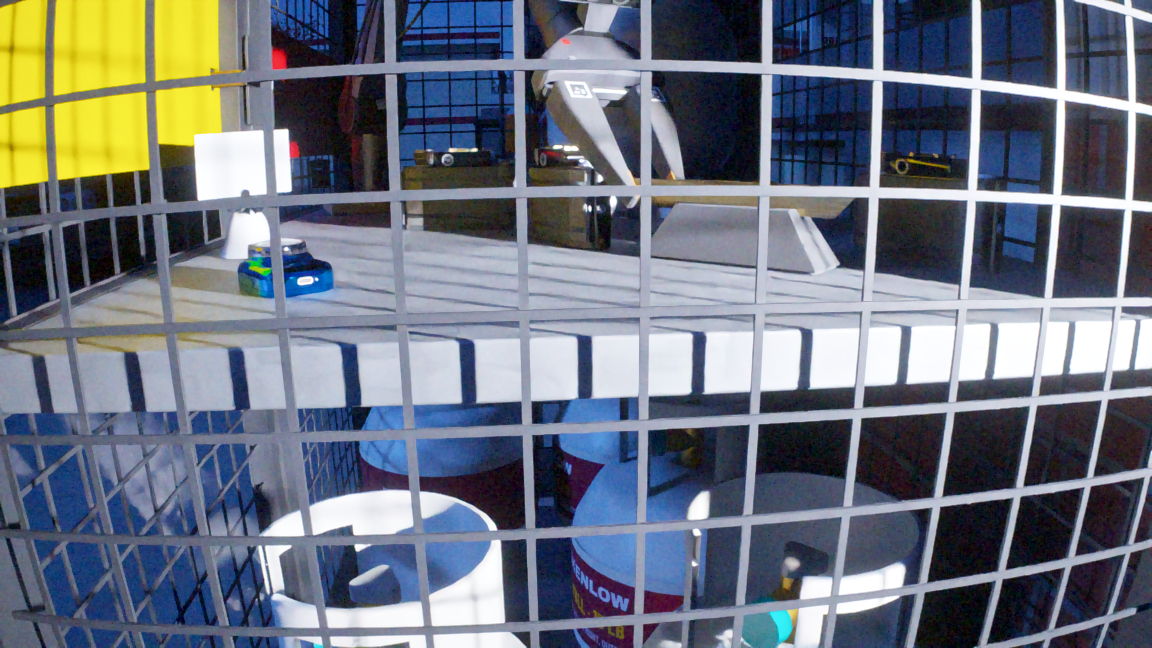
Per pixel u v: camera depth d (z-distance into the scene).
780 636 0.572
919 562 0.550
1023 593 0.642
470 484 1.224
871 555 0.663
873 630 0.647
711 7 1.132
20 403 0.322
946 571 0.783
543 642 1.161
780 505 0.701
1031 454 0.639
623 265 0.540
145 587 0.556
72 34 0.454
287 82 1.042
